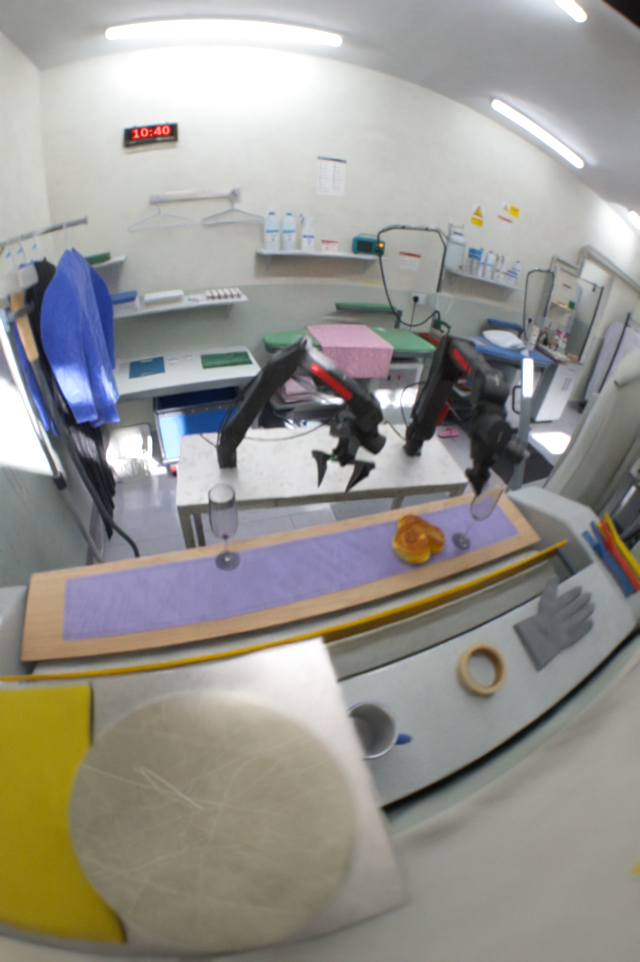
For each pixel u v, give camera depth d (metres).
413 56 0.671
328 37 0.639
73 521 1.790
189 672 0.238
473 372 0.637
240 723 0.147
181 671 0.238
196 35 0.665
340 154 1.499
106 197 1.475
